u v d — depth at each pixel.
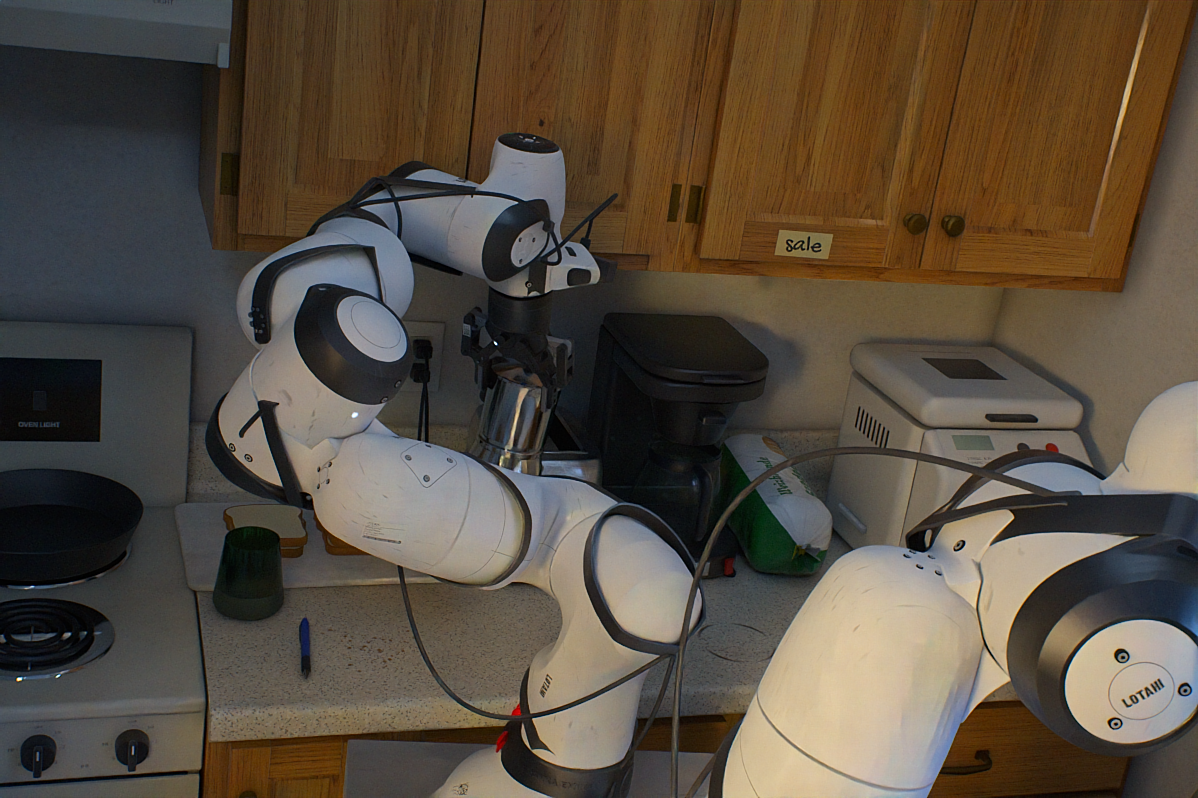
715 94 2.022
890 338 2.602
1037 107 2.150
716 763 0.903
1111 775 2.259
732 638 2.096
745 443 2.459
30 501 2.154
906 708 0.815
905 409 2.263
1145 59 2.171
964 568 0.840
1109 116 2.194
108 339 2.161
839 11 2.011
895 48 2.054
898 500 2.274
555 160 1.673
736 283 2.479
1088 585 0.758
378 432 1.335
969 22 2.070
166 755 1.812
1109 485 0.838
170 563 2.083
